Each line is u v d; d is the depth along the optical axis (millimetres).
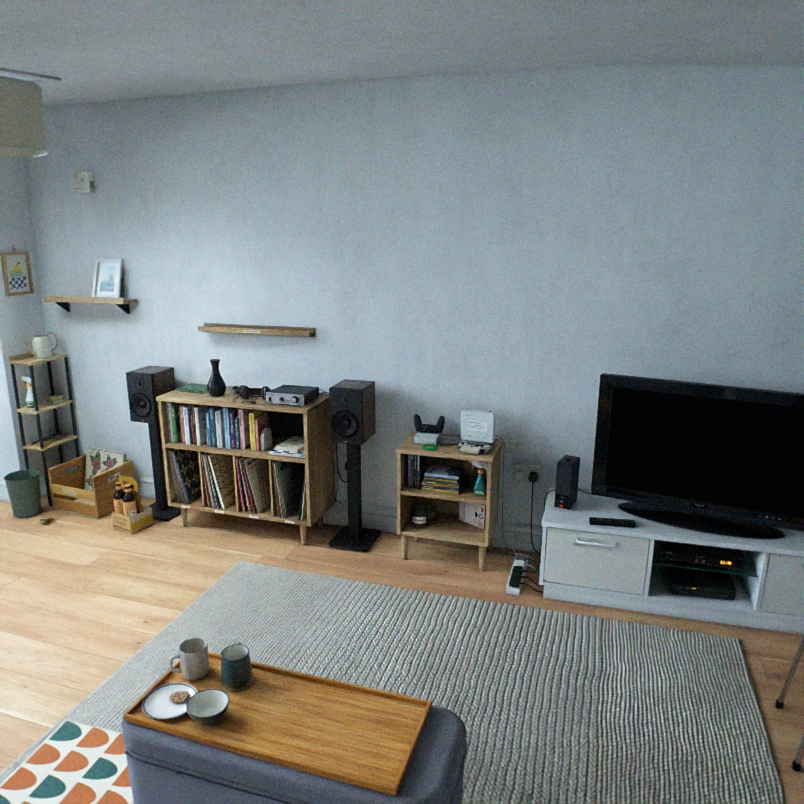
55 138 3804
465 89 3075
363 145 3282
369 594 3099
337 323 3555
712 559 2844
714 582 2913
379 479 3708
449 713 1745
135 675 2501
